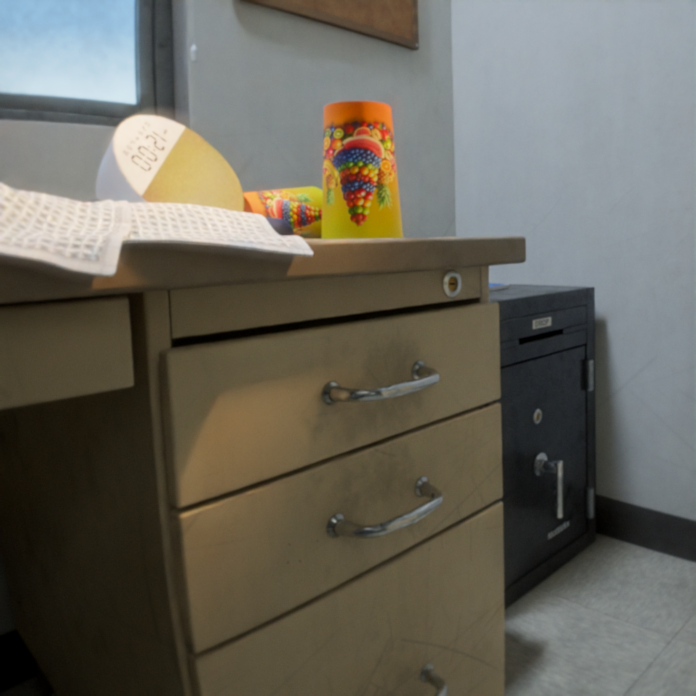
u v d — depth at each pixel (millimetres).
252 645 490
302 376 517
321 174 1430
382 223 583
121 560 520
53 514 658
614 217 1460
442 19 1713
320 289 549
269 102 1324
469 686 704
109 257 365
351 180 576
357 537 533
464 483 682
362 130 575
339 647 558
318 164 1423
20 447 731
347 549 561
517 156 1628
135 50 1193
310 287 541
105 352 410
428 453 637
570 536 1425
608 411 1511
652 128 1384
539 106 1573
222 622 470
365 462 573
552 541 1367
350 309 576
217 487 465
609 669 1041
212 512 462
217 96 1237
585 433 1459
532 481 1298
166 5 1211
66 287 364
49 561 703
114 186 657
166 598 461
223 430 467
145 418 454
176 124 749
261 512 494
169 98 1227
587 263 1516
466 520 690
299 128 1382
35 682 957
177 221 477
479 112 1700
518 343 1239
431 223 1711
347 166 576
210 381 457
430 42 1681
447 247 613
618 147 1441
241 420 477
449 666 676
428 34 1675
